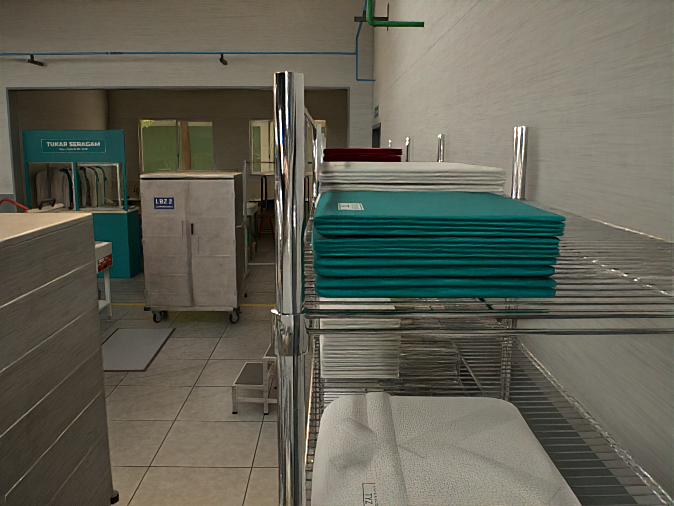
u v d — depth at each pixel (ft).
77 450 7.975
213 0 24.688
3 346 6.129
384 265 1.881
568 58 4.653
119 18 24.748
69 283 7.760
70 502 7.721
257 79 25.280
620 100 3.812
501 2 6.470
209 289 20.138
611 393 3.923
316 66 25.223
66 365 7.660
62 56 24.976
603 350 4.051
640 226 3.569
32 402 6.742
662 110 3.318
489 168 2.883
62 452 7.510
